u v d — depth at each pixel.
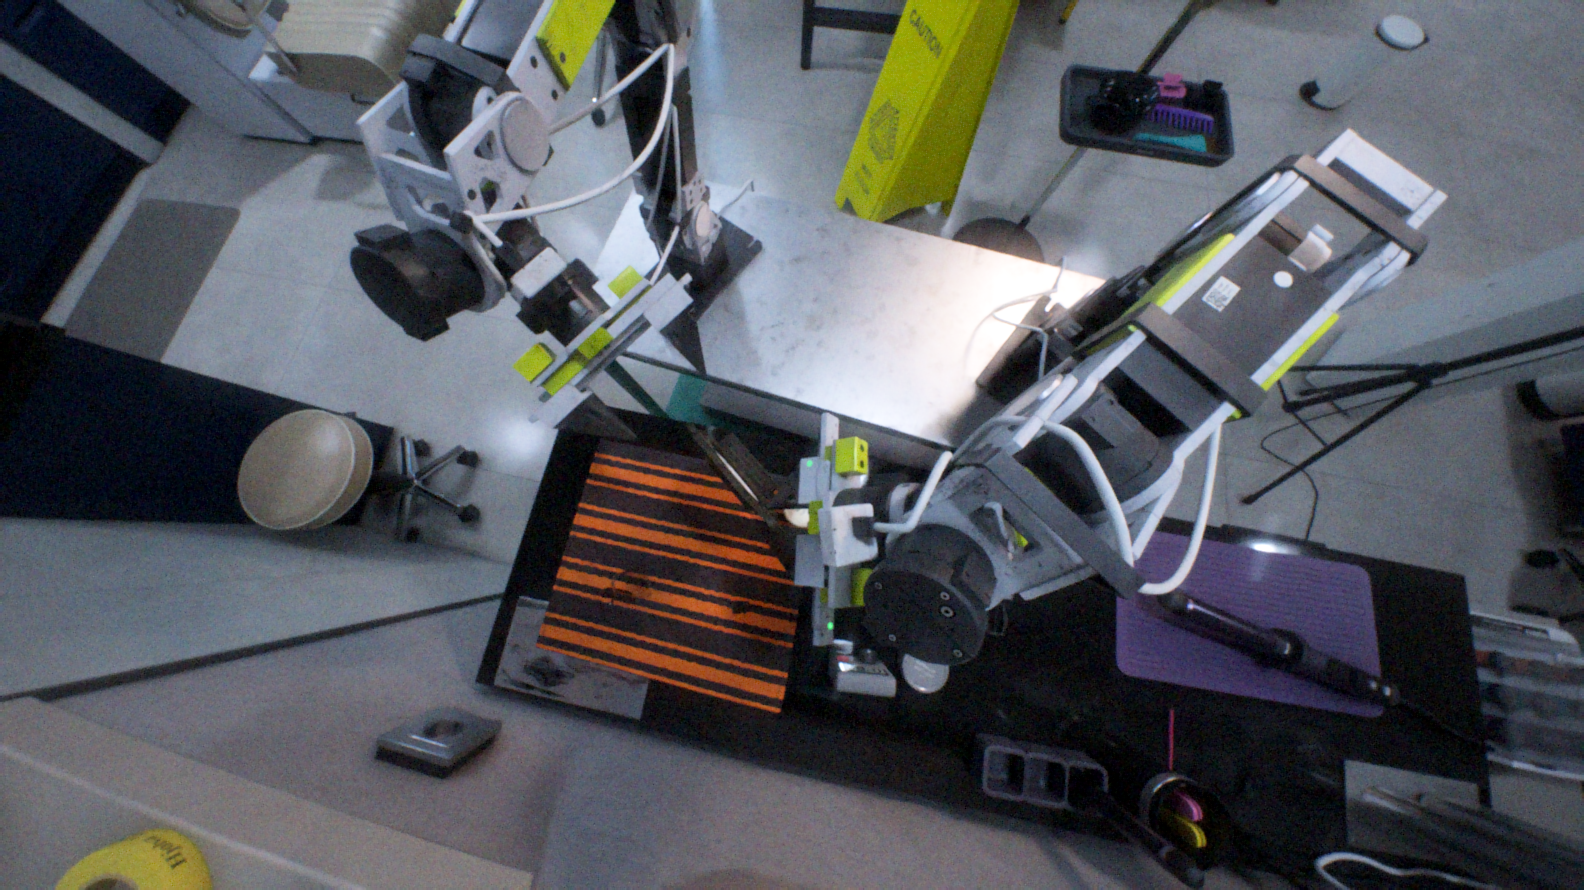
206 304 1.665
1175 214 1.645
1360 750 0.516
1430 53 1.836
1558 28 1.870
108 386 0.830
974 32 0.994
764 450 0.637
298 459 0.997
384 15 1.338
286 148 1.859
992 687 0.550
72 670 0.397
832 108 1.819
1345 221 1.620
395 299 0.271
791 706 0.551
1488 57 1.826
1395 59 1.551
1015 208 1.669
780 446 0.638
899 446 1.118
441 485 1.453
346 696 0.491
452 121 0.257
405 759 0.402
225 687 0.450
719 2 2.005
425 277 0.262
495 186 0.275
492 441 1.487
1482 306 1.096
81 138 1.658
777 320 0.690
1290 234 0.264
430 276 0.266
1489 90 1.776
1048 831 0.523
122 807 0.154
